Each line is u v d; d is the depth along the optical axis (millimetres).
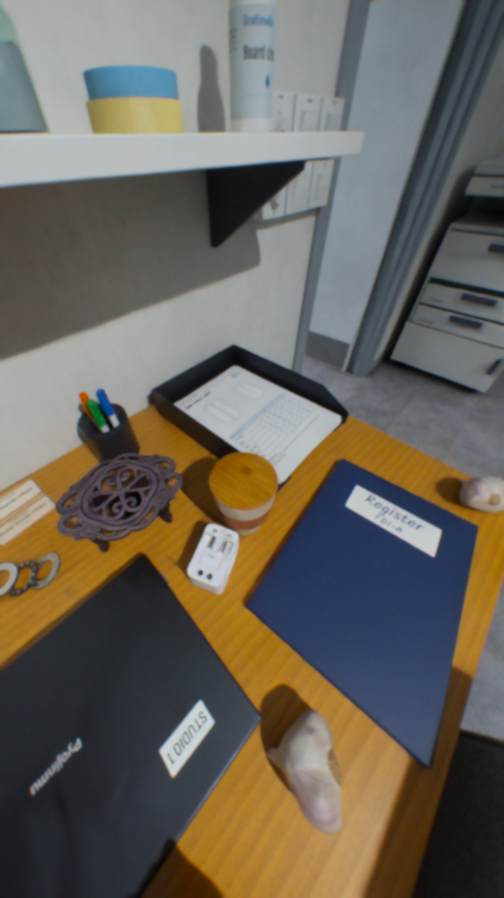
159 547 413
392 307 1592
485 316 1498
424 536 402
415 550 389
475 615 346
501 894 214
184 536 424
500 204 1569
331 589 357
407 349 1860
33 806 239
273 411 582
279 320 861
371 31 1074
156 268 500
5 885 213
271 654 324
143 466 442
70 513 386
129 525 371
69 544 420
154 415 615
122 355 538
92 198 386
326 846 235
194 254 540
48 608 362
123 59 340
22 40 282
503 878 219
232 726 269
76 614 336
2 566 386
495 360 1567
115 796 241
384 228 1377
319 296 1791
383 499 444
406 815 245
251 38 318
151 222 456
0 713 279
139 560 378
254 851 235
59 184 355
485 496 411
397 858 231
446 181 1266
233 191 459
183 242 512
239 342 775
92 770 252
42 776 250
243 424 557
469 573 367
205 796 240
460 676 307
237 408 591
